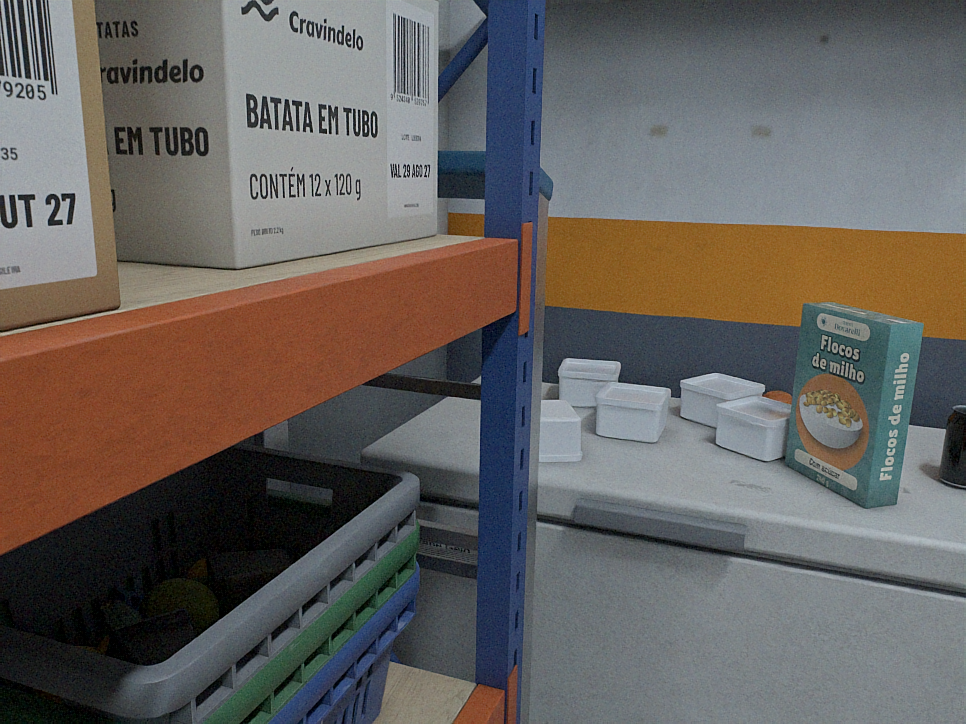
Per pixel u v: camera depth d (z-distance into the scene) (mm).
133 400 356
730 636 1187
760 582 1154
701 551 1179
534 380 1040
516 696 977
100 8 530
